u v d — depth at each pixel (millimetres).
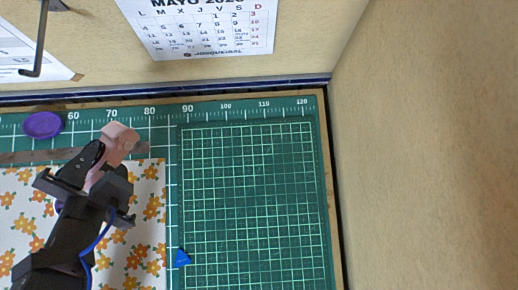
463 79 336
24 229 808
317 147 853
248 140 855
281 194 829
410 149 458
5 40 621
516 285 285
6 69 732
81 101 924
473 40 318
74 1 527
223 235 808
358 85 660
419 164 436
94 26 596
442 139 379
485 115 308
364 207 669
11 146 849
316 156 849
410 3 433
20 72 444
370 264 652
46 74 767
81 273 425
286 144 854
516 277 284
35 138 842
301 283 788
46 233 807
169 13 564
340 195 853
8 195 824
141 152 848
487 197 312
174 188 832
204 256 798
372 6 562
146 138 857
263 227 813
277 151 850
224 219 816
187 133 857
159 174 837
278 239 808
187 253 799
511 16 273
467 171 338
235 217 817
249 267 794
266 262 797
